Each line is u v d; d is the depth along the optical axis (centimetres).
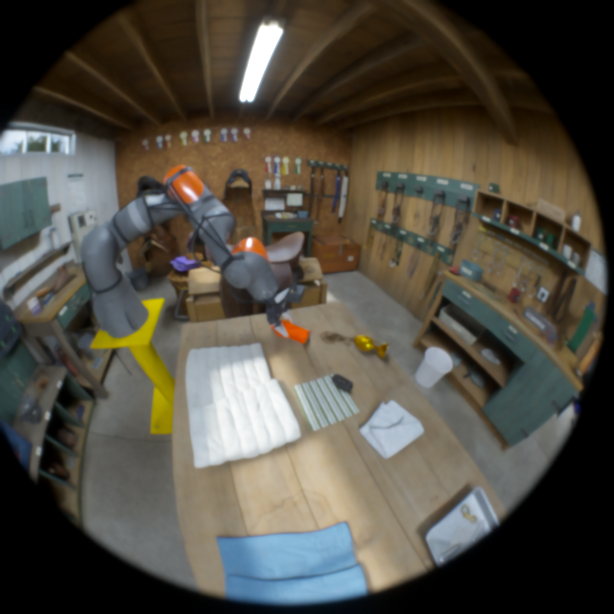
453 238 139.7
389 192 217.0
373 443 33.2
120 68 40.6
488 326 83.8
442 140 118.9
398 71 73.5
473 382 97.7
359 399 46.7
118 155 164.9
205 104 164.7
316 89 140.3
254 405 43.3
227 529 14.8
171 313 198.4
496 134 59.3
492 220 85.4
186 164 213.8
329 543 12.2
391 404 42.6
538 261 56.5
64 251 97.7
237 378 51.8
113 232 51.9
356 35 45.5
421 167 158.8
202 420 37.5
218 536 12.7
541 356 36.8
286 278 93.4
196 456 27.8
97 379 88.2
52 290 70.0
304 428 39.8
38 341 55.4
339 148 263.1
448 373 119.8
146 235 196.7
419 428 33.4
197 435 33.4
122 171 180.0
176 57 59.1
